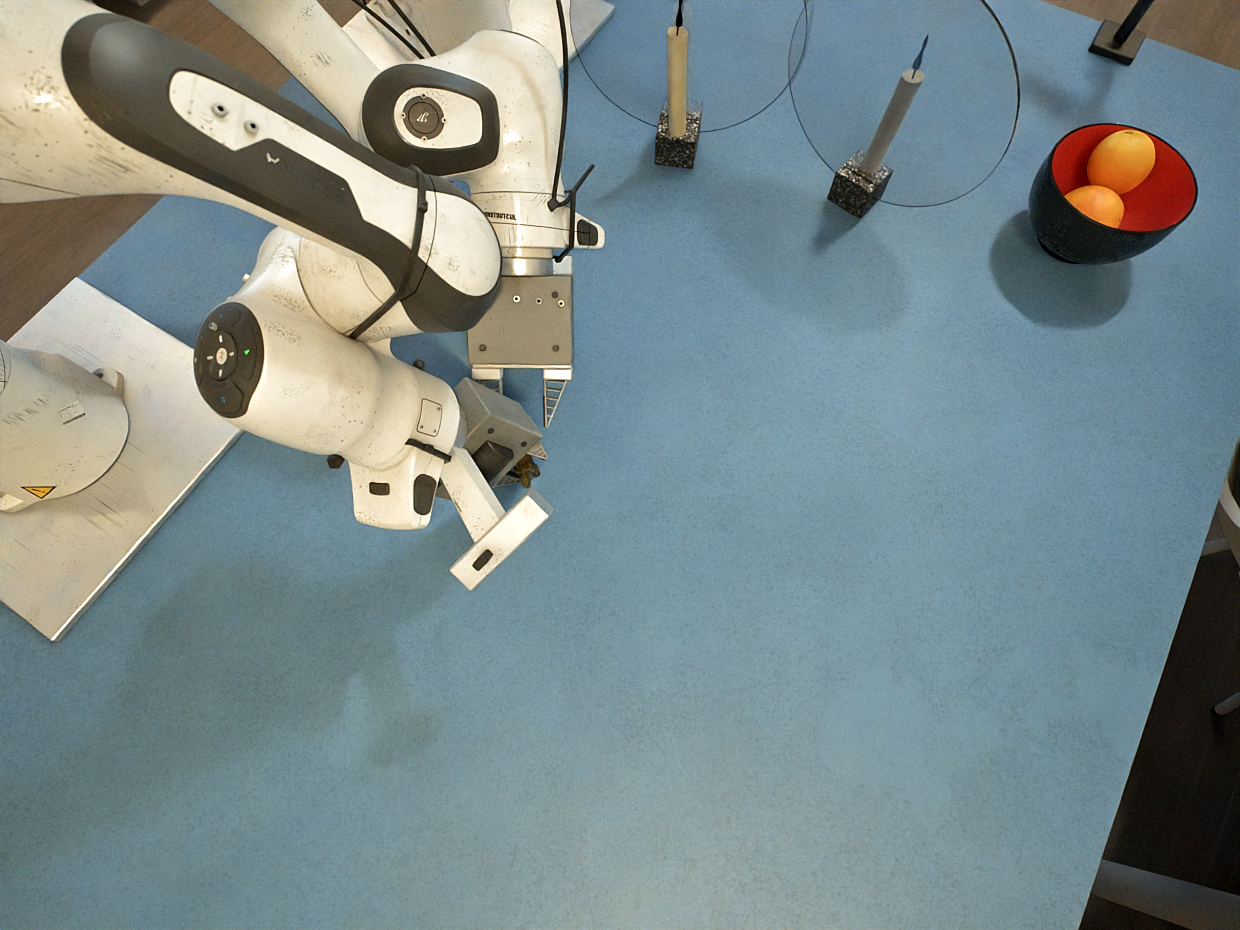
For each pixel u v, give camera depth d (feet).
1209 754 4.484
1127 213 2.774
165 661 2.315
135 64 1.010
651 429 2.592
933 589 2.354
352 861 2.089
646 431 2.589
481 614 2.352
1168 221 2.614
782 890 2.040
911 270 2.830
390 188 1.348
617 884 2.053
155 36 1.038
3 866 2.102
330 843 2.108
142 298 2.852
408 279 1.393
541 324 2.169
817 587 2.364
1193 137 3.058
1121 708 2.204
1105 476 2.490
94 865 2.098
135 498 2.491
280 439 1.506
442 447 1.810
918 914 2.011
